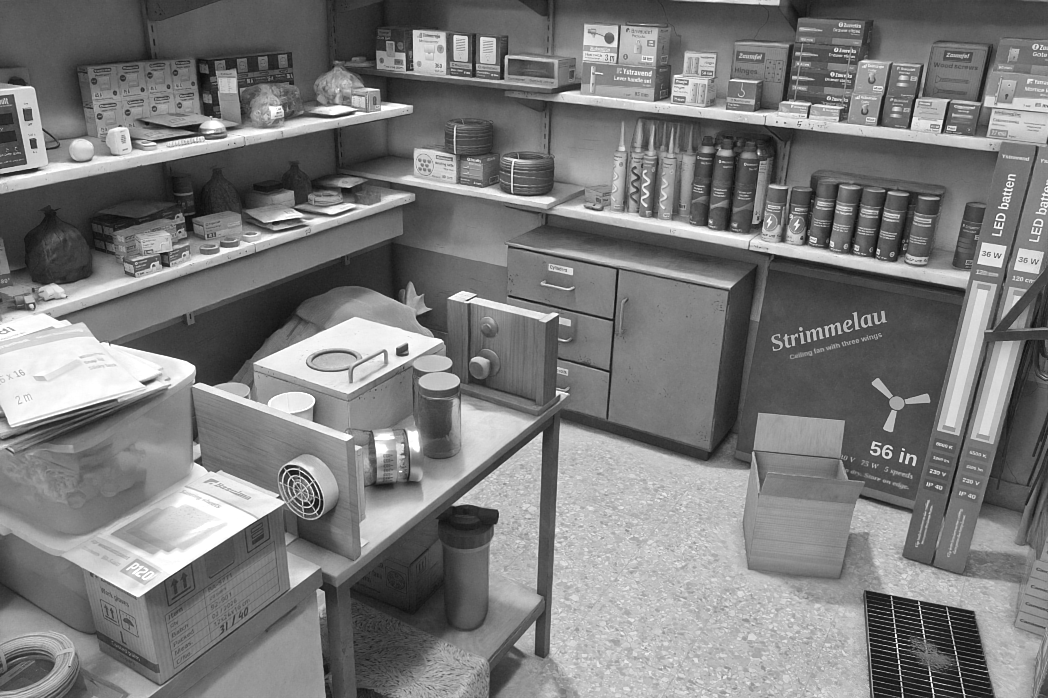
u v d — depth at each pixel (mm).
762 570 2685
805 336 3056
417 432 1650
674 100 2880
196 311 3174
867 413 3000
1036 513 2819
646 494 3058
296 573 1360
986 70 2561
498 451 1802
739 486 3122
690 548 2780
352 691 1560
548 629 2300
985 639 2433
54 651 1103
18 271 2530
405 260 4056
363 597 2216
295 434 1424
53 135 2573
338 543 1461
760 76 2831
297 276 3579
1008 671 2322
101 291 2401
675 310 3079
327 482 1397
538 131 3486
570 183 3490
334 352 1908
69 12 2531
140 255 2537
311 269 3641
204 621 1183
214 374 3315
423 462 1633
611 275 3162
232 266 2801
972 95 2520
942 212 2838
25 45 2445
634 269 3105
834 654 2364
